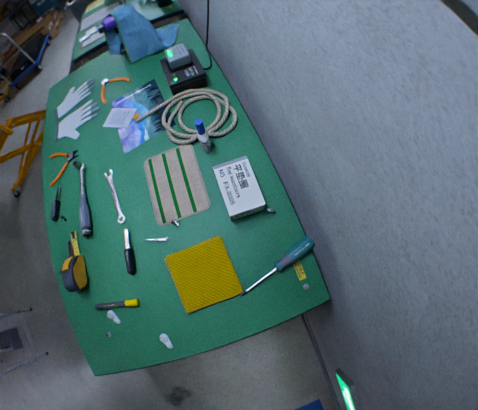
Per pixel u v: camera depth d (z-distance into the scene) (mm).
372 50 139
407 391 261
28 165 1264
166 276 473
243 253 481
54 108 552
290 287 470
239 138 519
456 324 149
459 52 63
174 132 503
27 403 990
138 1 658
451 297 156
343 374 676
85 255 478
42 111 1219
